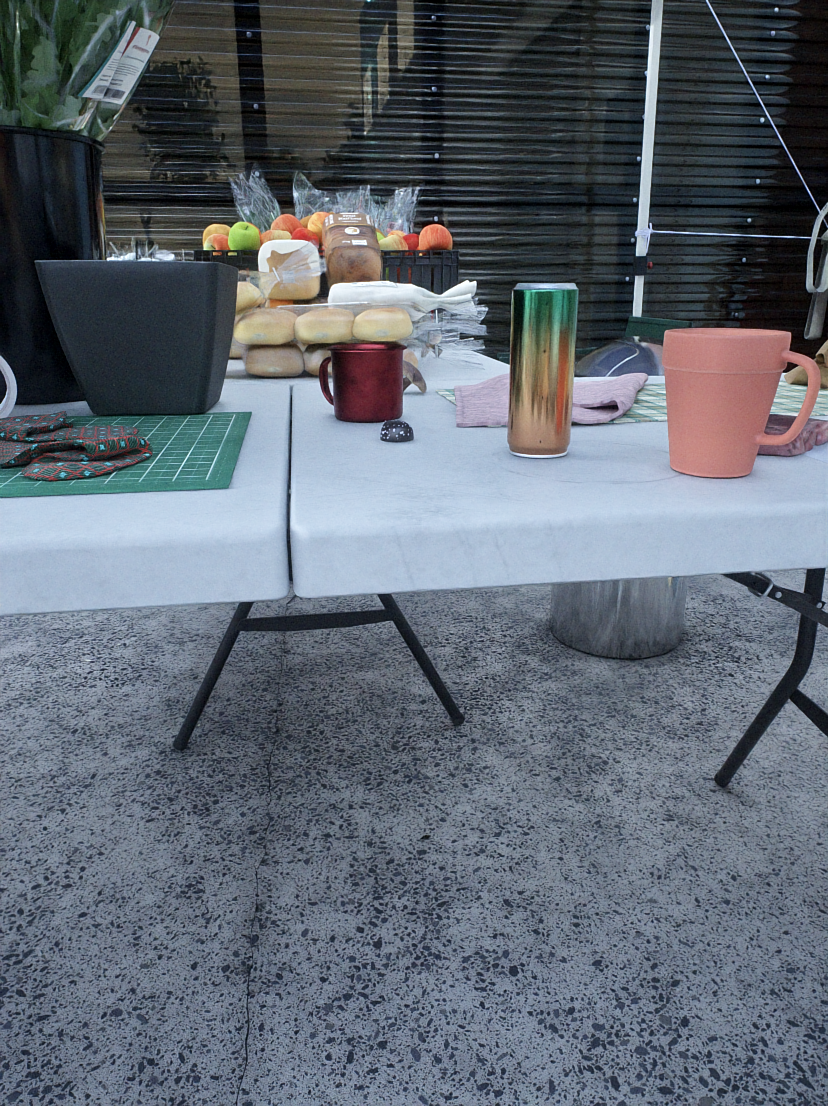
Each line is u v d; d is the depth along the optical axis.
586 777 1.499
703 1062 0.954
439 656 1.981
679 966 1.087
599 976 1.072
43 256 0.959
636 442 0.769
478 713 1.721
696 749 1.587
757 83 3.208
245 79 2.918
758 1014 1.016
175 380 0.891
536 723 1.682
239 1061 0.958
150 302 0.849
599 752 1.578
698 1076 0.937
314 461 0.695
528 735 1.638
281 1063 0.955
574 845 1.320
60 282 0.832
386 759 1.558
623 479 0.628
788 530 0.562
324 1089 0.924
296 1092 0.921
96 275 0.833
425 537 0.524
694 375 0.601
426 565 0.530
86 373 0.878
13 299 0.963
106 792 1.461
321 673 1.898
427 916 1.174
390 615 1.557
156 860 1.289
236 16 2.850
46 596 0.499
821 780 1.487
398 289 1.426
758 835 1.342
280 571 0.520
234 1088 0.926
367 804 1.425
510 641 2.062
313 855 1.299
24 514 0.541
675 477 0.634
